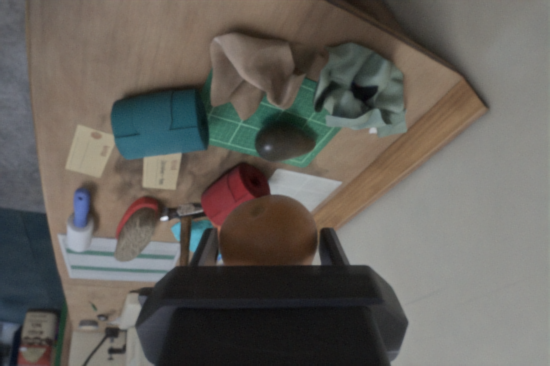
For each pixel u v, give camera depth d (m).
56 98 0.408
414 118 0.539
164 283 0.137
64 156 0.503
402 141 0.567
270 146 0.458
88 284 0.994
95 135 0.475
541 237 0.357
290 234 0.186
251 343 0.109
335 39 0.396
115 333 1.530
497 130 0.429
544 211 0.358
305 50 0.405
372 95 0.435
